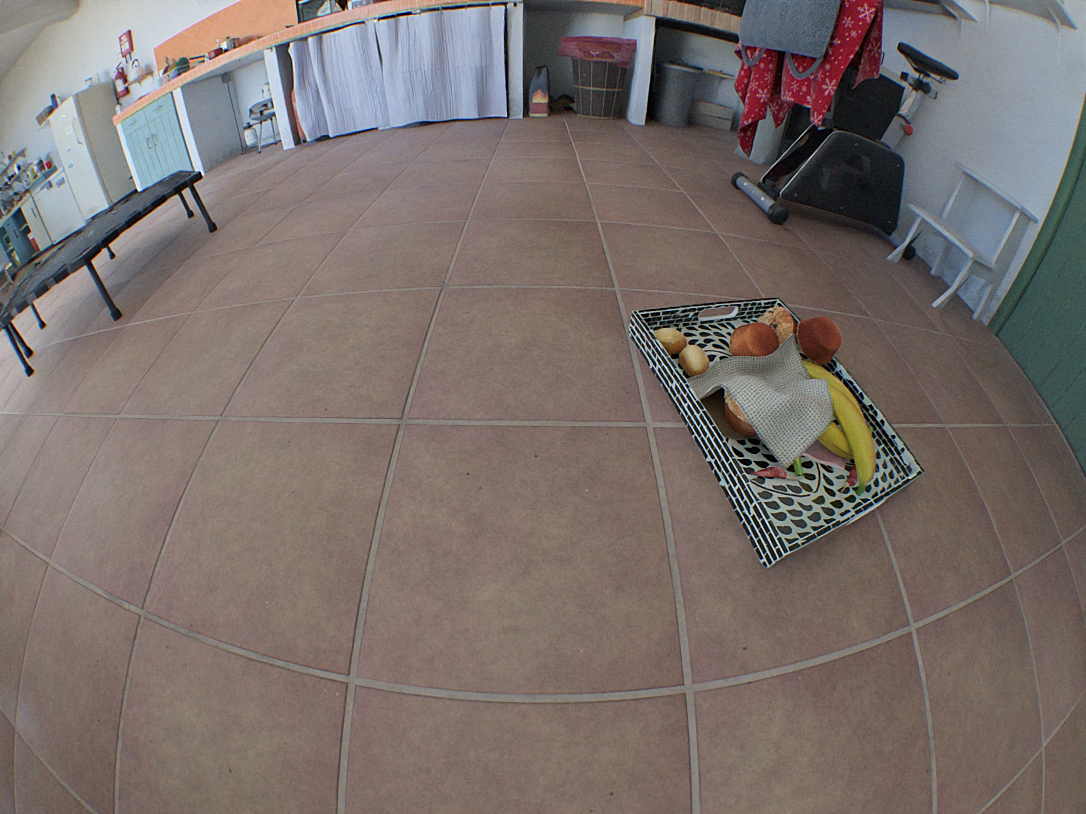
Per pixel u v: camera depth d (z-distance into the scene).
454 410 0.592
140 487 0.476
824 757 0.270
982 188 0.760
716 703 0.334
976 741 0.203
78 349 0.756
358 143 1.963
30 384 0.662
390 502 0.492
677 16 1.584
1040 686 0.198
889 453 0.518
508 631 0.395
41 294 0.581
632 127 2.141
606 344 0.691
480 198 1.156
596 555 0.452
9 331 0.561
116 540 0.408
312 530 0.460
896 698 0.293
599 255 0.903
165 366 0.672
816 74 0.724
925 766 0.216
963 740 0.215
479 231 0.987
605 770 0.297
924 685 0.292
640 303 0.777
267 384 0.629
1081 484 0.429
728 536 0.462
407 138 1.911
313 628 0.380
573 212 1.078
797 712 0.313
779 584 0.417
